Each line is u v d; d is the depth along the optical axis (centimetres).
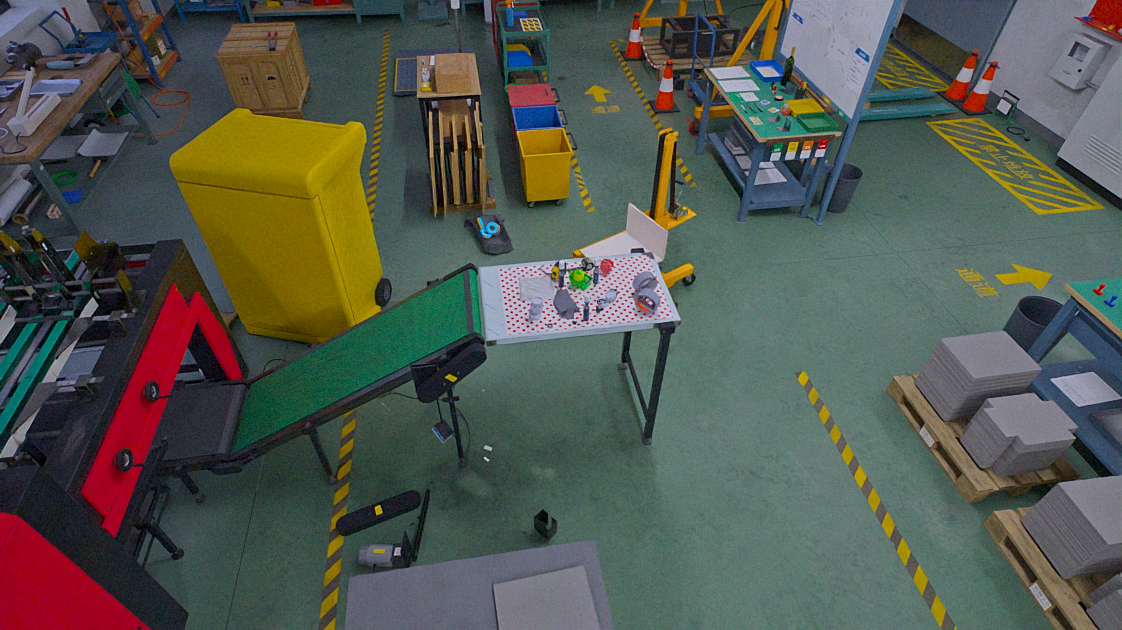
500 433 372.9
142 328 281.6
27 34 564.9
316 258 367.9
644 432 365.4
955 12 725.6
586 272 331.9
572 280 321.2
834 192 529.1
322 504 338.7
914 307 456.9
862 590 309.2
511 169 588.4
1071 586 301.2
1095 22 573.3
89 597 223.4
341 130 368.6
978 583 312.8
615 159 603.7
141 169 578.9
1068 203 555.5
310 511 335.7
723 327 439.7
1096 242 515.1
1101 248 509.4
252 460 358.0
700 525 332.3
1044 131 637.8
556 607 238.3
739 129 513.0
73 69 534.7
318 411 315.5
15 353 263.9
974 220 536.0
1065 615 290.9
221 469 321.2
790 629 295.6
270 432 322.7
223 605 300.8
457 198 524.8
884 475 355.8
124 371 264.6
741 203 522.0
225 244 375.7
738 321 444.3
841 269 487.3
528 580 245.5
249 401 349.8
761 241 512.1
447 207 533.3
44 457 243.2
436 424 345.3
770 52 589.1
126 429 259.4
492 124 651.8
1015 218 538.6
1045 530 309.0
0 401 246.4
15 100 492.8
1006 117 669.3
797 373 409.6
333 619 296.3
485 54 783.0
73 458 232.5
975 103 673.8
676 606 302.2
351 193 381.1
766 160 497.7
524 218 531.8
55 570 208.3
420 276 475.6
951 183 577.9
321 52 779.6
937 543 327.3
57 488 216.0
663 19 754.3
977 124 660.7
